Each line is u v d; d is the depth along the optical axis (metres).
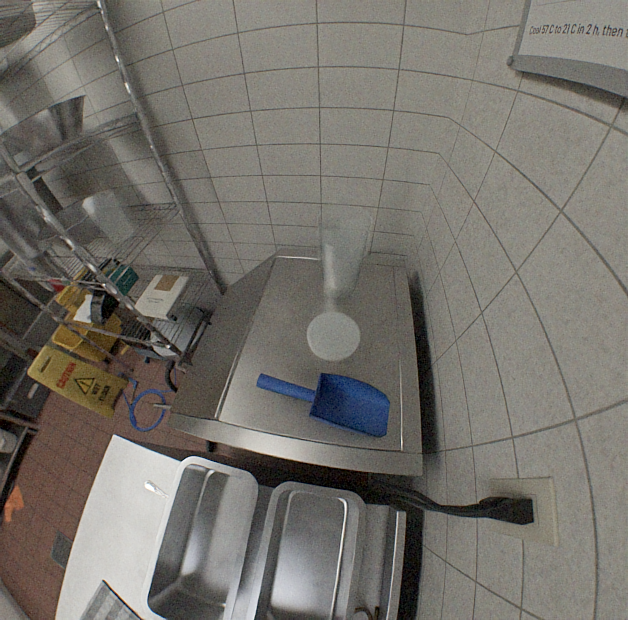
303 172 0.688
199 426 0.450
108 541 0.342
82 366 1.194
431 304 0.583
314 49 0.418
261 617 0.262
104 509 0.386
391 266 0.652
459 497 0.303
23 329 1.467
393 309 0.555
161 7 0.332
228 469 0.388
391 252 0.885
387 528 0.382
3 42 0.198
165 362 1.596
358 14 0.344
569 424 0.156
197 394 0.537
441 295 0.524
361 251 0.909
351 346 0.499
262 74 0.476
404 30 0.354
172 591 0.285
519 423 0.225
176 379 1.514
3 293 1.273
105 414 1.289
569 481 0.136
